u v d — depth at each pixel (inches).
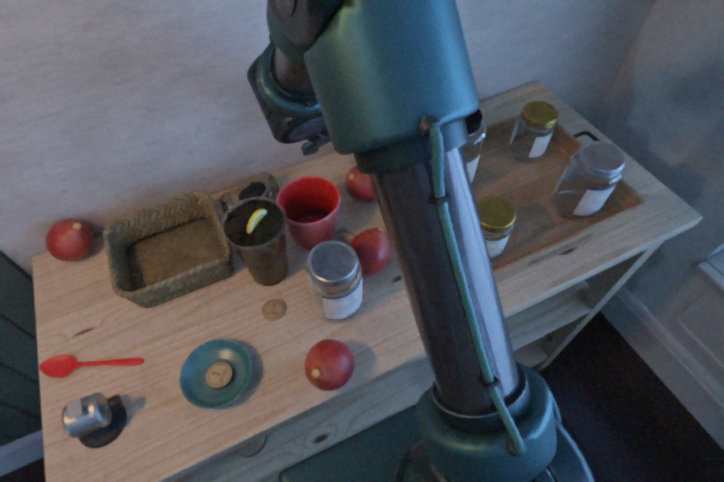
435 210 11.37
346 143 10.96
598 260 30.47
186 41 25.75
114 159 29.31
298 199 31.57
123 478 23.50
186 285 28.72
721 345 48.03
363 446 23.89
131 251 31.60
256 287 29.99
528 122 32.86
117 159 29.41
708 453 51.69
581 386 56.53
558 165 35.31
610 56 44.59
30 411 45.84
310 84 17.18
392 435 24.17
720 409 50.24
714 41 38.17
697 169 43.49
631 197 31.91
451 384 13.32
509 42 37.04
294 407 25.36
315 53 10.40
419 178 11.13
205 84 28.19
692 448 52.04
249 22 26.51
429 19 9.64
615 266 38.55
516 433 12.38
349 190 32.60
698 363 51.48
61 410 25.63
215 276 29.50
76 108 25.86
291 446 36.96
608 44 43.01
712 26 37.89
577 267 30.20
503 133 37.39
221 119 30.57
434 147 10.04
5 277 32.04
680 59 41.23
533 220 32.22
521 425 13.14
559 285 29.44
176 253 31.40
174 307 29.28
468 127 27.95
